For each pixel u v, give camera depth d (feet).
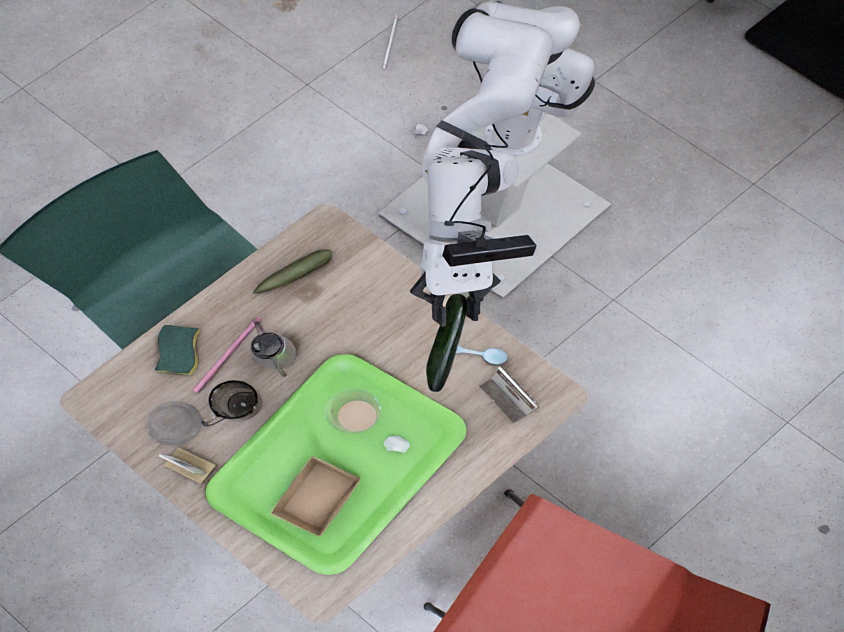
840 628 7.223
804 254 8.199
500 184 4.264
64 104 8.766
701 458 7.649
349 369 5.433
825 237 8.247
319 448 5.310
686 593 5.710
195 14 9.062
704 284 8.123
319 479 5.247
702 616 5.407
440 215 4.162
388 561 5.123
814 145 8.533
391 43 8.931
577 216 8.297
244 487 5.247
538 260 8.170
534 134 6.450
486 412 5.377
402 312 5.574
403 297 5.604
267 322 5.565
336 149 8.582
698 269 8.168
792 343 7.946
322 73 8.836
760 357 7.911
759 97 8.696
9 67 8.900
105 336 8.043
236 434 5.355
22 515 7.573
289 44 8.942
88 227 6.014
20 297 8.165
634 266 8.184
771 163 8.481
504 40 4.395
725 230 8.280
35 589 7.390
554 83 5.338
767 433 7.707
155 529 7.525
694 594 5.611
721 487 7.573
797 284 8.113
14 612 7.337
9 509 7.590
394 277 5.645
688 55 8.848
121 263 6.542
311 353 5.501
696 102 8.688
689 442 7.692
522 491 7.583
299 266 5.544
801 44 8.811
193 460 5.272
